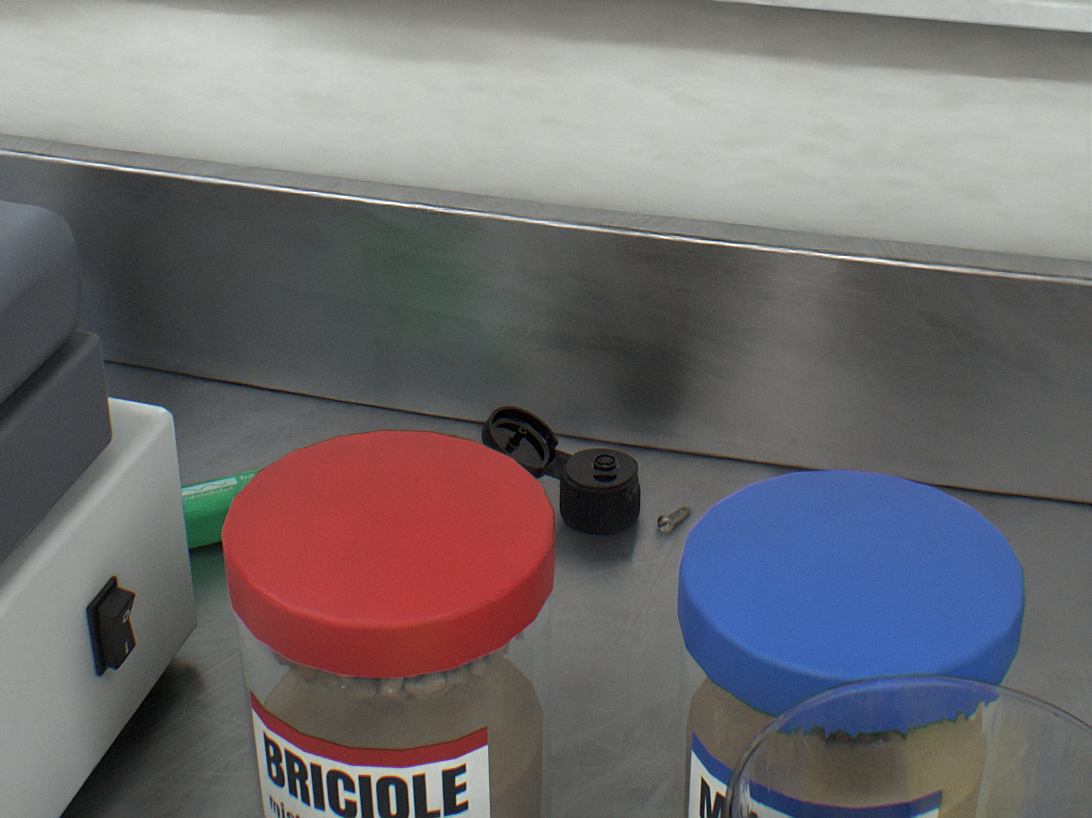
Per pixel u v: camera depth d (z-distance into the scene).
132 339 0.680
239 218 0.648
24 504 0.424
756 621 0.388
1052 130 0.574
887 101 0.586
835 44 0.585
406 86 0.632
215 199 0.648
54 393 0.437
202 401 0.663
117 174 0.656
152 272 0.667
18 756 0.416
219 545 0.575
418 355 0.646
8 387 0.416
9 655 0.410
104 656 0.455
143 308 0.674
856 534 0.418
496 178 0.634
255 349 0.665
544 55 0.614
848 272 0.590
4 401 0.425
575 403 0.635
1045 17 0.532
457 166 0.637
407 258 0.634
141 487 0.477
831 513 0.427
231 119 0.656
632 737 0.489
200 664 0.517
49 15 0.663
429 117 0.634
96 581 0.454
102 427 0.463
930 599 0.394
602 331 0.622
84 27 0.661
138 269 0.668
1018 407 0.590
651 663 0.521
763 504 0.432
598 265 0.614
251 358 0.667
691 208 0.618
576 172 0.625
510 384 0.640
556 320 0.626
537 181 0.630
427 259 0.632
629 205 0.624
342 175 0.651
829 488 0.438
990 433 0.595
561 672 0.517
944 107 0.582
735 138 0.605
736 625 0.387
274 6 0.636
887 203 0.598
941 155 0.587
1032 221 0.586
